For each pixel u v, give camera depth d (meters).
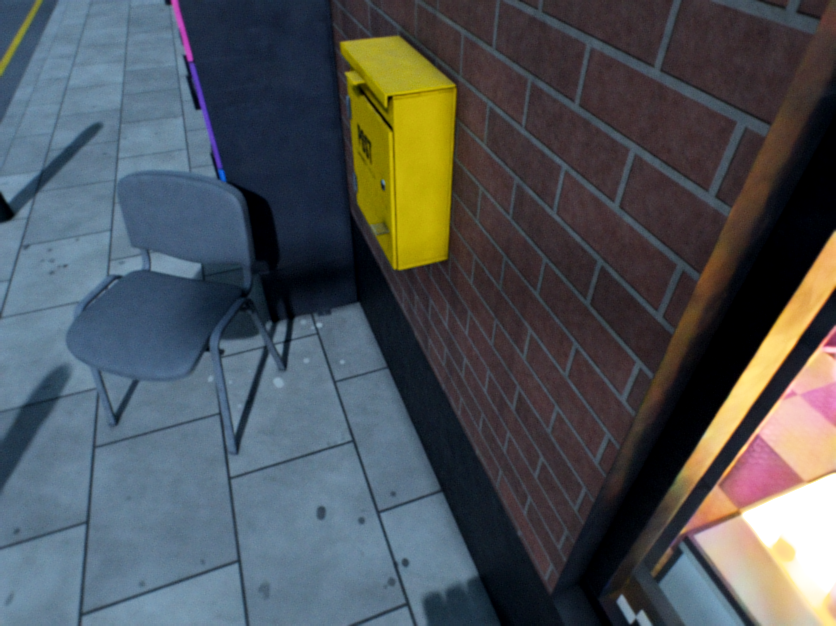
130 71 4.798
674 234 0.544
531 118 0.744
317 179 2.048
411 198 1.067
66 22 5.918
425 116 0.963
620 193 0.607
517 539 1.217
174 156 3.608
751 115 0.434
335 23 1.675
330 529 1.727
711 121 0.471
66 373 2.203
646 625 0.959
